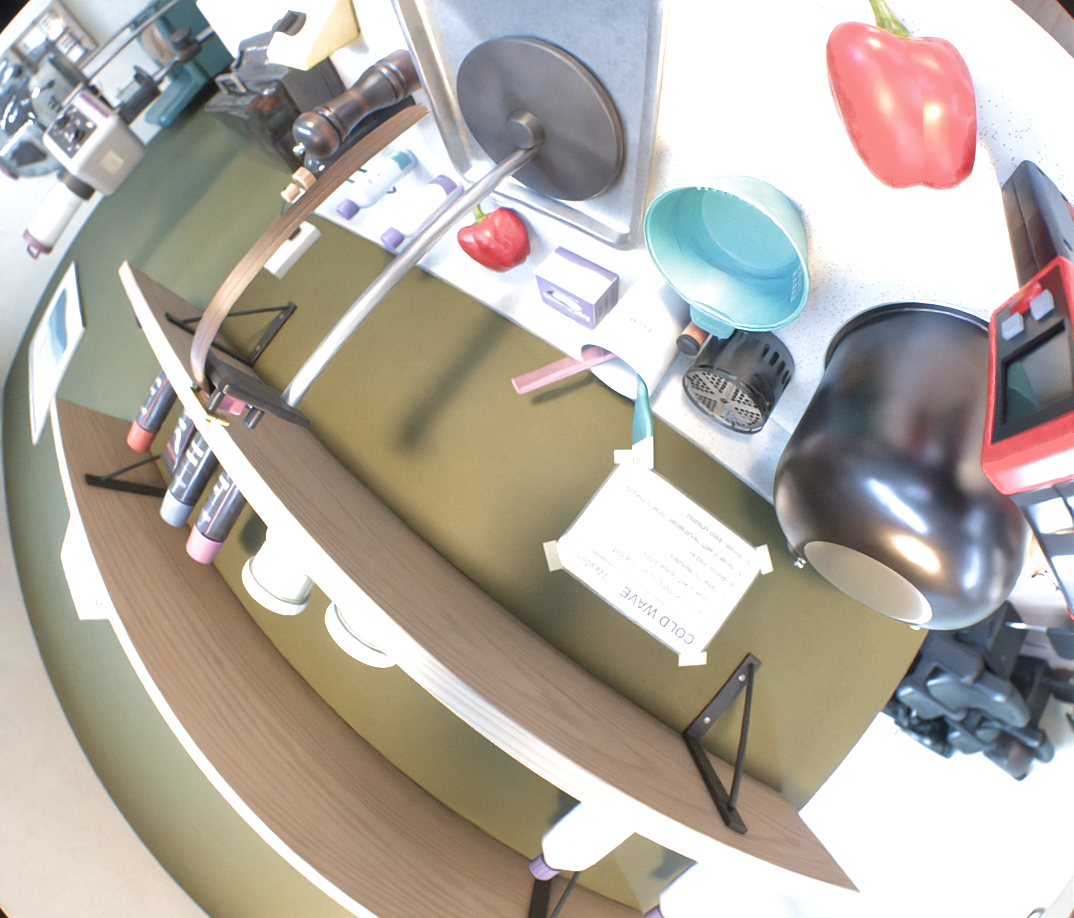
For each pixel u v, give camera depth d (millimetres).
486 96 256
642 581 468
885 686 404
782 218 185
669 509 479
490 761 449
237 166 745
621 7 135
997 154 68
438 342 552
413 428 534
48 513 644
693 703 439
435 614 322
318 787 333
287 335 590
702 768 337
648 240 274
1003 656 1179
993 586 133
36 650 573
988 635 1249
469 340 548
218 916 390
